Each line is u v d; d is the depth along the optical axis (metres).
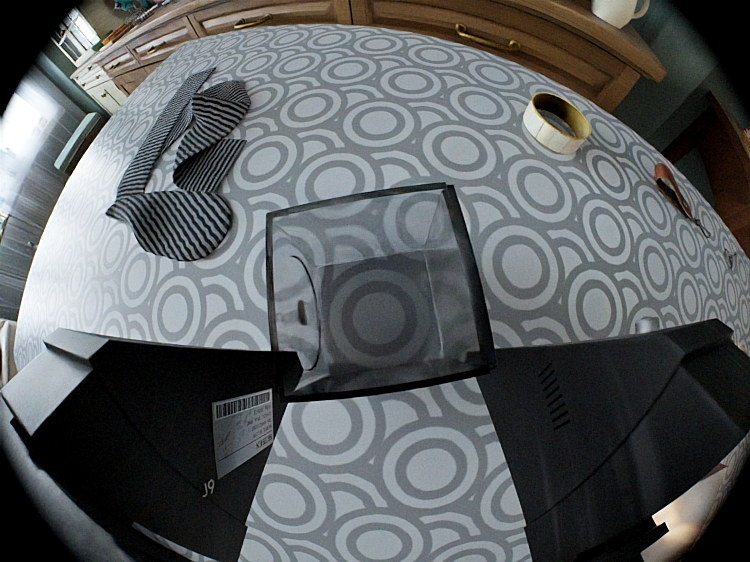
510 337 0.155
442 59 0.228
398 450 0.143
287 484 0.139
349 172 0.191
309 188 0.189
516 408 0.065
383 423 0.148
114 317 0.176
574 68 0.257
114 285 0.184
